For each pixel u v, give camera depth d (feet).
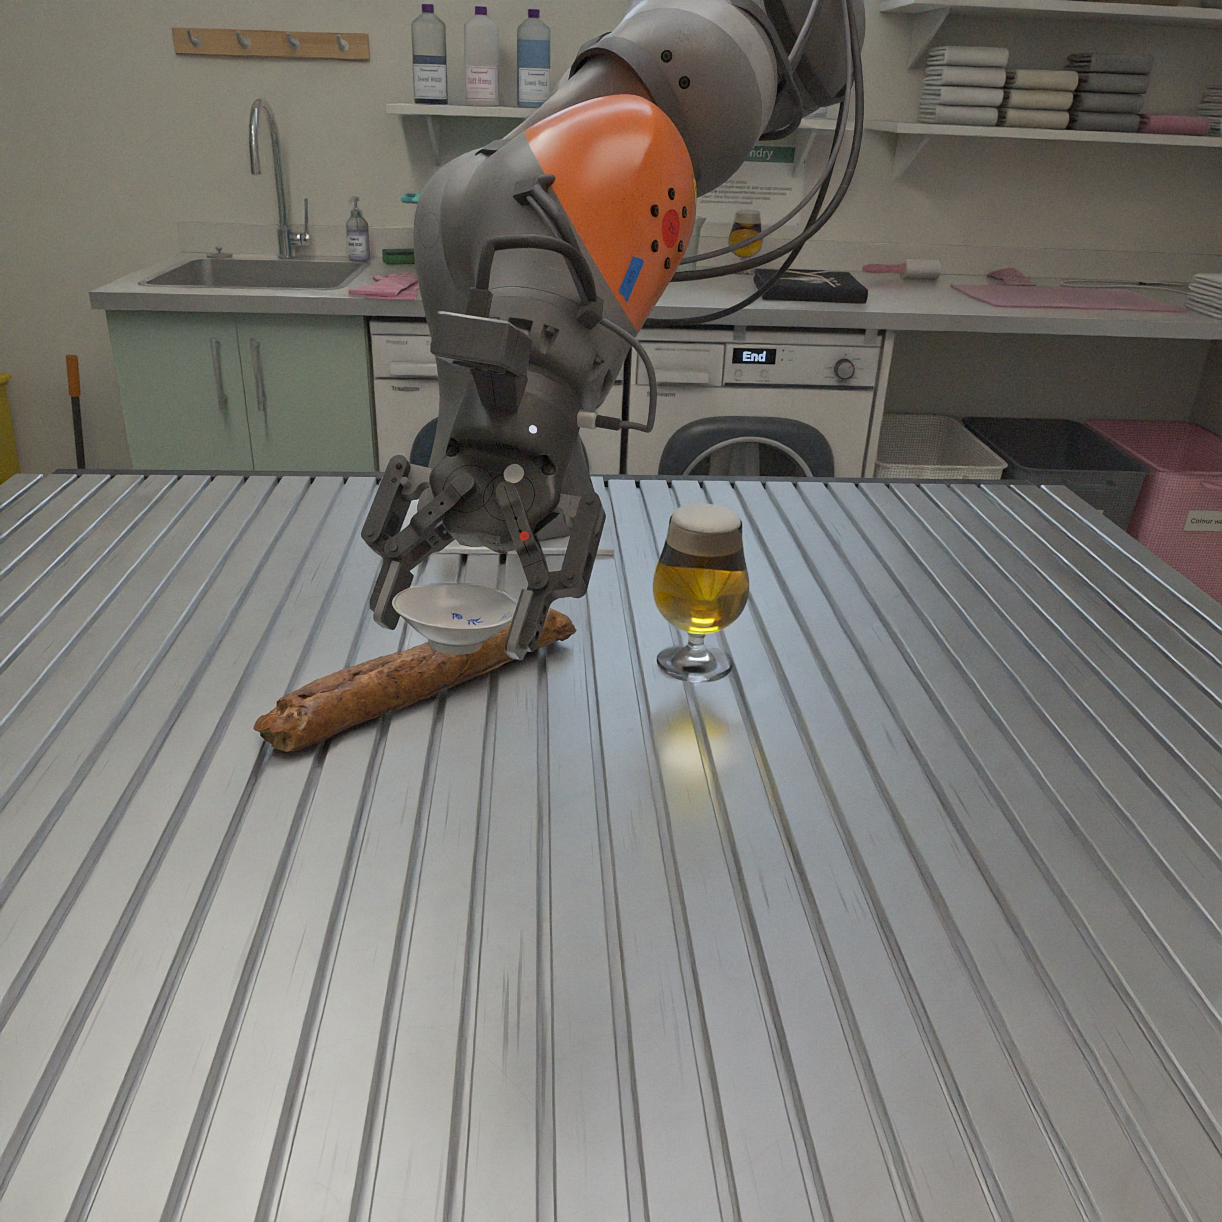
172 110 8.932
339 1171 1.778
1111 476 8.865
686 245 2.262
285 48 8.701
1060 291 8.997
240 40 8.512
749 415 8.295
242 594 3.786
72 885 2.394
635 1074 1.977
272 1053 1.991
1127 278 9.834
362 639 3.571
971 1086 1.976
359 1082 1.940
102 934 2.251
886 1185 1.788
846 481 5.131
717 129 2.429
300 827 2.660
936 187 9.458
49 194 9.195
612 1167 1.803
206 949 2.223
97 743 2.900
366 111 8.997
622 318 2.089
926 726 3.119
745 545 4.330
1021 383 10.324
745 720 3.189
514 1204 1.736
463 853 2.533
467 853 2.534
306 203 9.106
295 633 3.511
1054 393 10.384
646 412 8.252
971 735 3.083
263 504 4.657
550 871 2.488
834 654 3.506
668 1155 1.827
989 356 10.188
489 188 2.114
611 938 2.349
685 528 3.112
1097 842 2.650
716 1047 2.040
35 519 4.329
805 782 2.844
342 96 8.936
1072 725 3.151
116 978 2.142
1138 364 10.280
